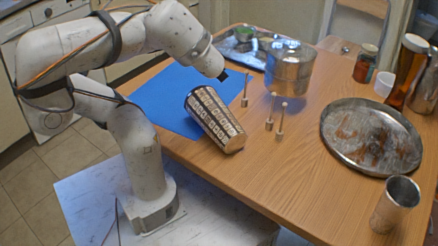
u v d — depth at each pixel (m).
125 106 0.607
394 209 0.467
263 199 0.601
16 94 0.373
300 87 0.745
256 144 0.718
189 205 0.766
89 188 0.796
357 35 1.934
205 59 0.517
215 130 0.671
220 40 1.118
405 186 0.504
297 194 0.610
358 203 0.589
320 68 0.991
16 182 1.523
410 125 0.744
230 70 0.963
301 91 0.756
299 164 0.671
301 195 0.608
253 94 0.869
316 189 0.619
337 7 1.914
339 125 0.771
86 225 0.709
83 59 0.397
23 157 1.671
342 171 0.655
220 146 0.669
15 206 1.401
